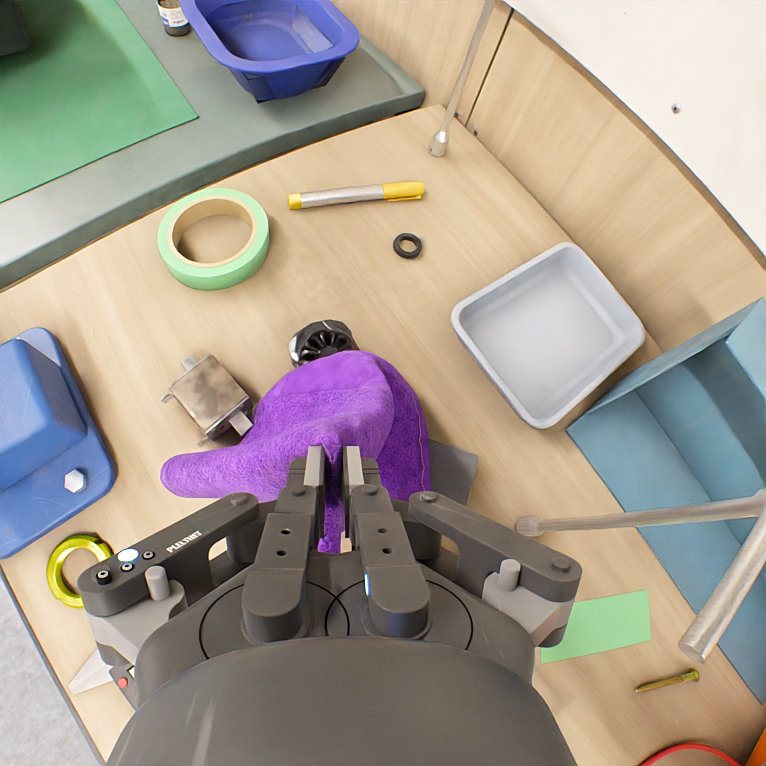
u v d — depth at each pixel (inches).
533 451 15.62
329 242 16.73
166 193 16.67
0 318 12.99
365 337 15.72
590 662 13.43
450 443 15.08
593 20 12.44
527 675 2.99
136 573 3.58
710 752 13.03
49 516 11.02
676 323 17.36
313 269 16.20
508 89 17.49
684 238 15.02
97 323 13.78
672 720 13.18
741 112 10.69
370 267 16.72
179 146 16.92
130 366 13.60
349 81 20.28
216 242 15.75
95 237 15.85
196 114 17.60
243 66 15.37
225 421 12.97
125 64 17.91
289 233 16.51
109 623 3.25
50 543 11.23
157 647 2.86
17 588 10.59
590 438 16.14
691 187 13.68
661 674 13.71
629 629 14.06
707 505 7.11
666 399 16.10
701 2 9.94
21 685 32.75
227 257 15.64
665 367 12.98
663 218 15.31
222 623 3.22
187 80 18.35
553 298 17.93
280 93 18.24
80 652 10.45
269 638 3.04
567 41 13.62
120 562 3.68
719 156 11.92
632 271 17.90
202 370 12.98
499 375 16.20
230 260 14.59
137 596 3.57
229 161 17.54
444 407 15.47
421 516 5.26
